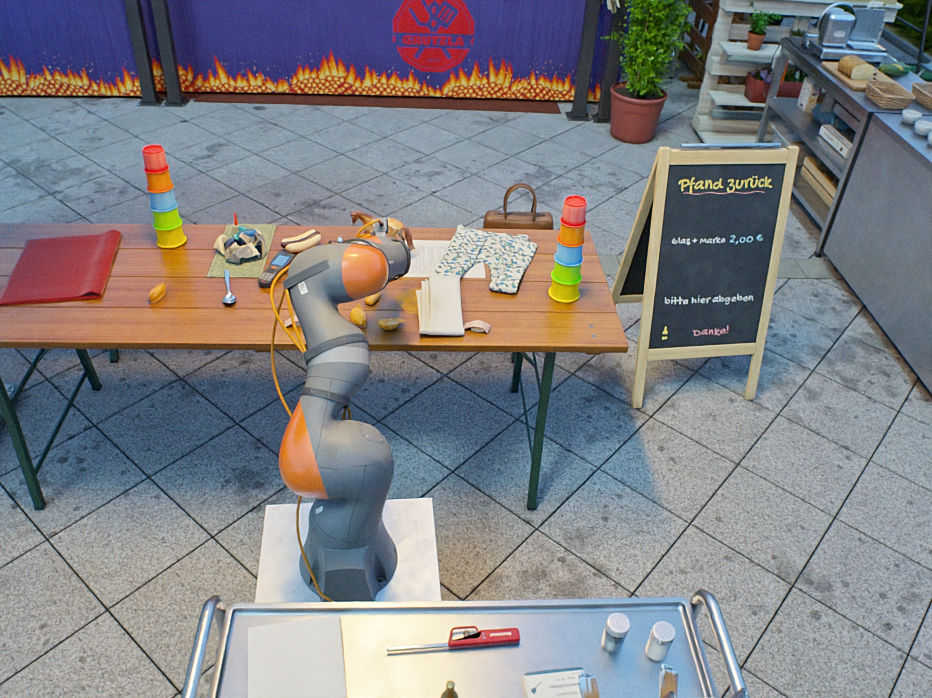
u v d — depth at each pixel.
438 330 2.319
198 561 2.573
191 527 2.681
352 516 1.714
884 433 3.229
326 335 1.677
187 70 5.696
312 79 5.793
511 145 5.338
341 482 1.617
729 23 5.194
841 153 4.254
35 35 5.379
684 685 1.390
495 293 2.531
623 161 5.224
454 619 1.478
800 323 3.828
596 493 2.896
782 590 2.588
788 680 2.331
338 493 1.634
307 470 1.611
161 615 2.406
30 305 2.364
